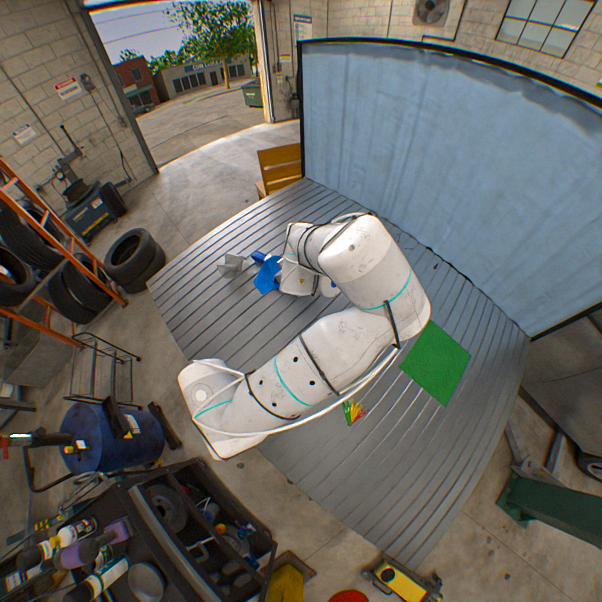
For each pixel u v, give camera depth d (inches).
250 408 11.77
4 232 22.31
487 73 12.52
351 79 26.40
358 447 24.97
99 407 28.30
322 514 36.76
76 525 10.58
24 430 38.08
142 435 34.19
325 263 10.05
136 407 50.67
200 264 42.08
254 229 46.37
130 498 16.42
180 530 21.59
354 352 10.46
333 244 10.50
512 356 29.13
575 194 12.99
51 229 41.70
